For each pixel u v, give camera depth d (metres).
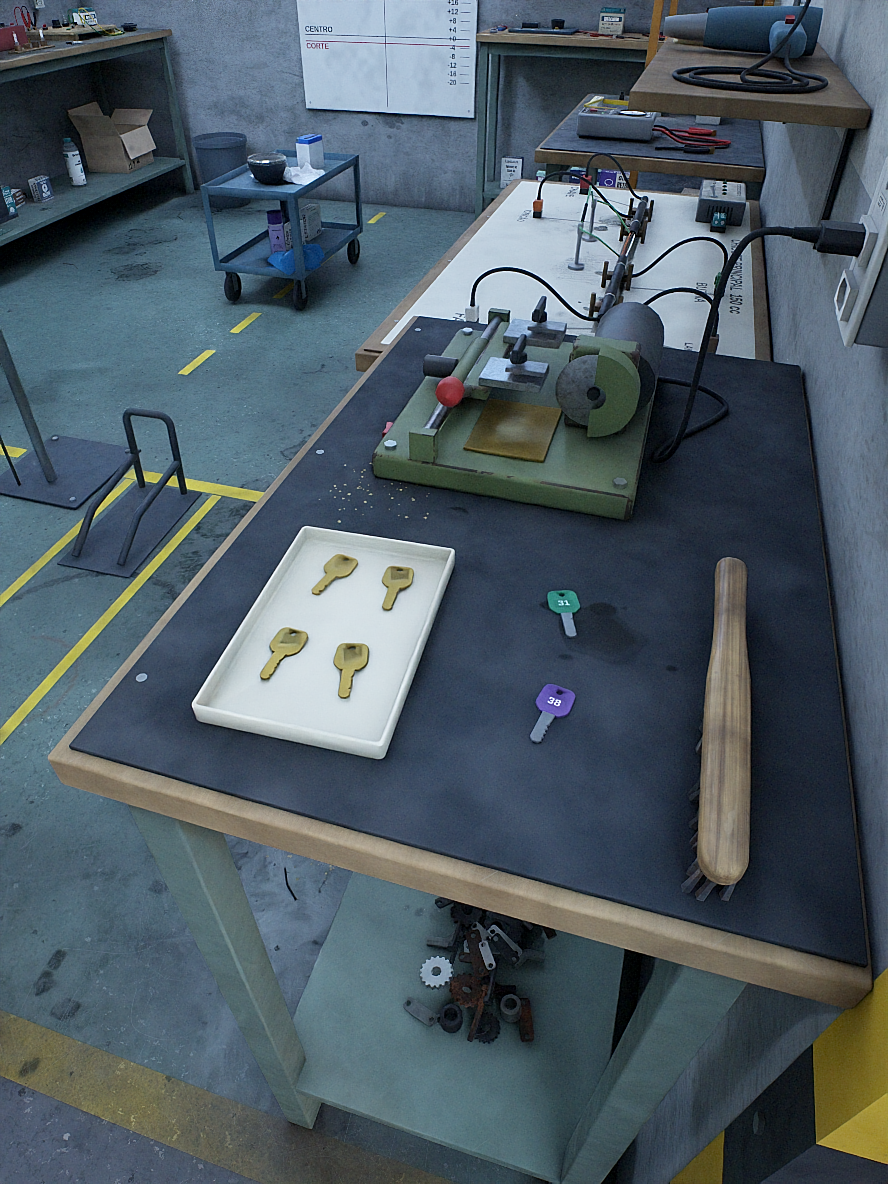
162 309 3.334
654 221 1.669
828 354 0.795
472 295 1.183
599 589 0.599
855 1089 0.373
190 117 4.545
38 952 1.259
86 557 2.035
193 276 3.643
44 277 3.646
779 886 0.415
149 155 4.539
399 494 0.694
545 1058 0.971
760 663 0.540
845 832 0.440
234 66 4.287
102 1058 1.140
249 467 2.377
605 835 0.439
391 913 1.116
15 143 4.083
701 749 0.479
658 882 0.417
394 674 0.527
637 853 0.430
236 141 4.287
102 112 4.563
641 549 0.637
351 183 4.534
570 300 1.312
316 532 0.631
